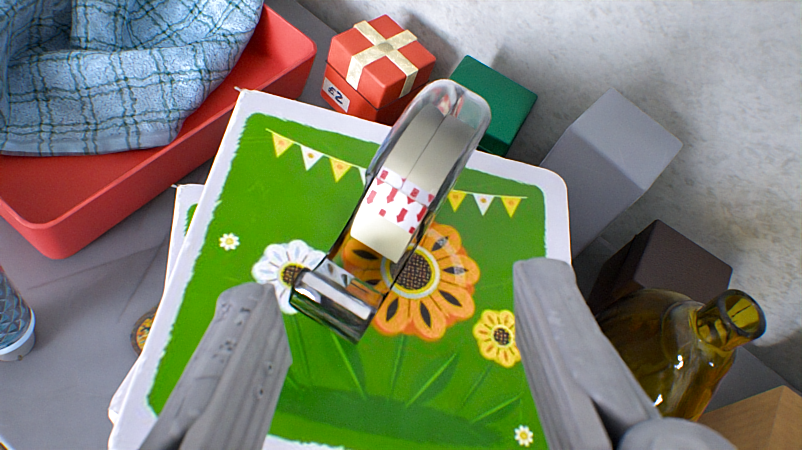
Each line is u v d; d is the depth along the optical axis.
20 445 0.304
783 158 0.378
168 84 0.418
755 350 0.484
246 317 0.128
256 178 0.238
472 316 0.231
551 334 0.112
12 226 0.363
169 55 0.416
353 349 0.211
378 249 0.199
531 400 0.219
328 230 0.234
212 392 0.107
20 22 0.389
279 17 0.452
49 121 0.399
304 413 0.195
